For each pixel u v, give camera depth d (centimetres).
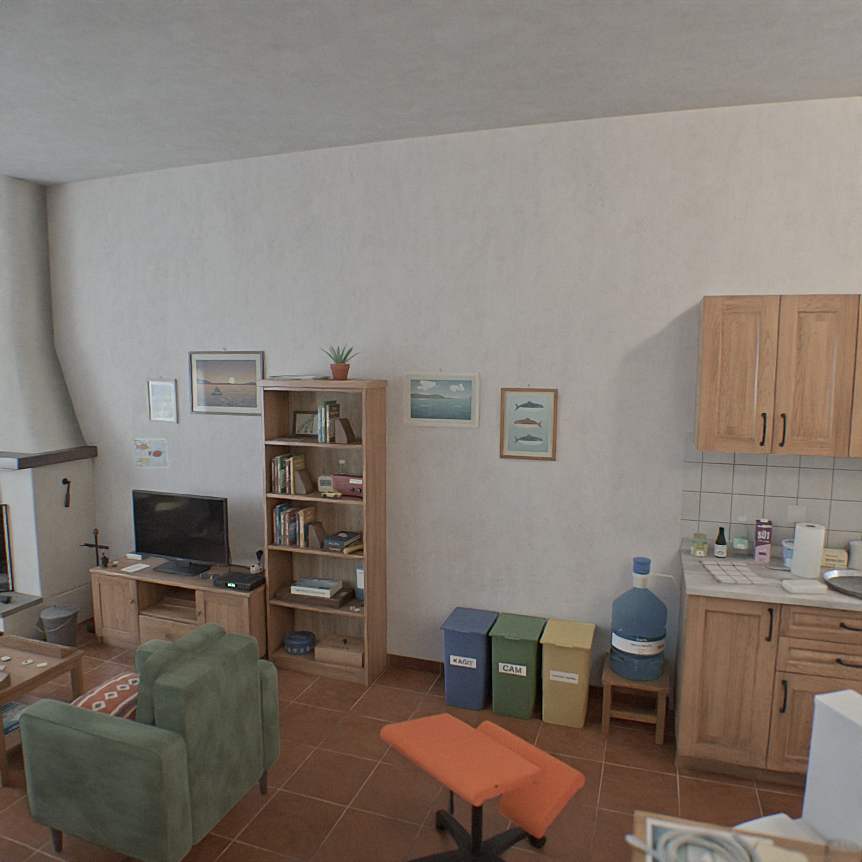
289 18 223.8
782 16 216.2
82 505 441.2
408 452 369.9
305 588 372.5
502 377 347.6
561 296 332.9
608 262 323.5
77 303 438.9
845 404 266.9
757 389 277.6
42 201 435.6
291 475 367.2
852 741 177.6
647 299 319.4
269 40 239.7
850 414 266.7
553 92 287.0
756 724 268.4
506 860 232.2
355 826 249.8
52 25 223.8
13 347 418.8
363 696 351.1
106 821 211.5
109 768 208.5
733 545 307.7
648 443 326.6
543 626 340.4
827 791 186.1
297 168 373.8
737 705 270.3
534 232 333.9
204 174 394.8
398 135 345.3
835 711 183.4
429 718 224.3
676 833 142.2
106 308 430.9
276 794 268.2
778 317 299.9
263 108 306.7
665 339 318.7
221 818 232.0
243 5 214.7
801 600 254.7
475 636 331.5
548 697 322.9
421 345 360.6
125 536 446.6
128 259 420.6
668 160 309.2
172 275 410.3
